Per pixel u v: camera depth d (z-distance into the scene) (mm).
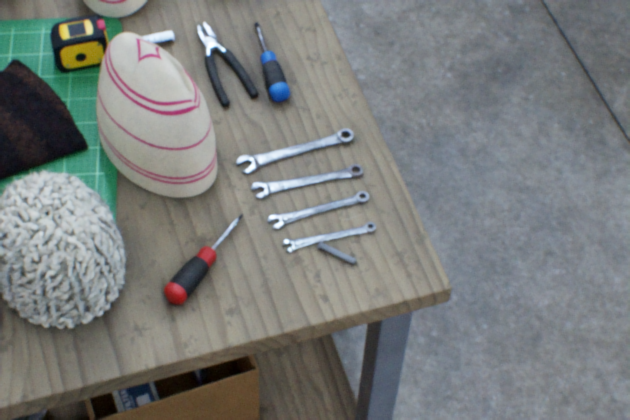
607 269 2627
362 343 2508
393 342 1737
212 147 1642
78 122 1749
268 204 1663
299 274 1592
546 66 3001
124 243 1621
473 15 3111
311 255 1611
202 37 1844
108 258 1503
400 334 1723
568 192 2757
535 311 2560
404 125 2878
